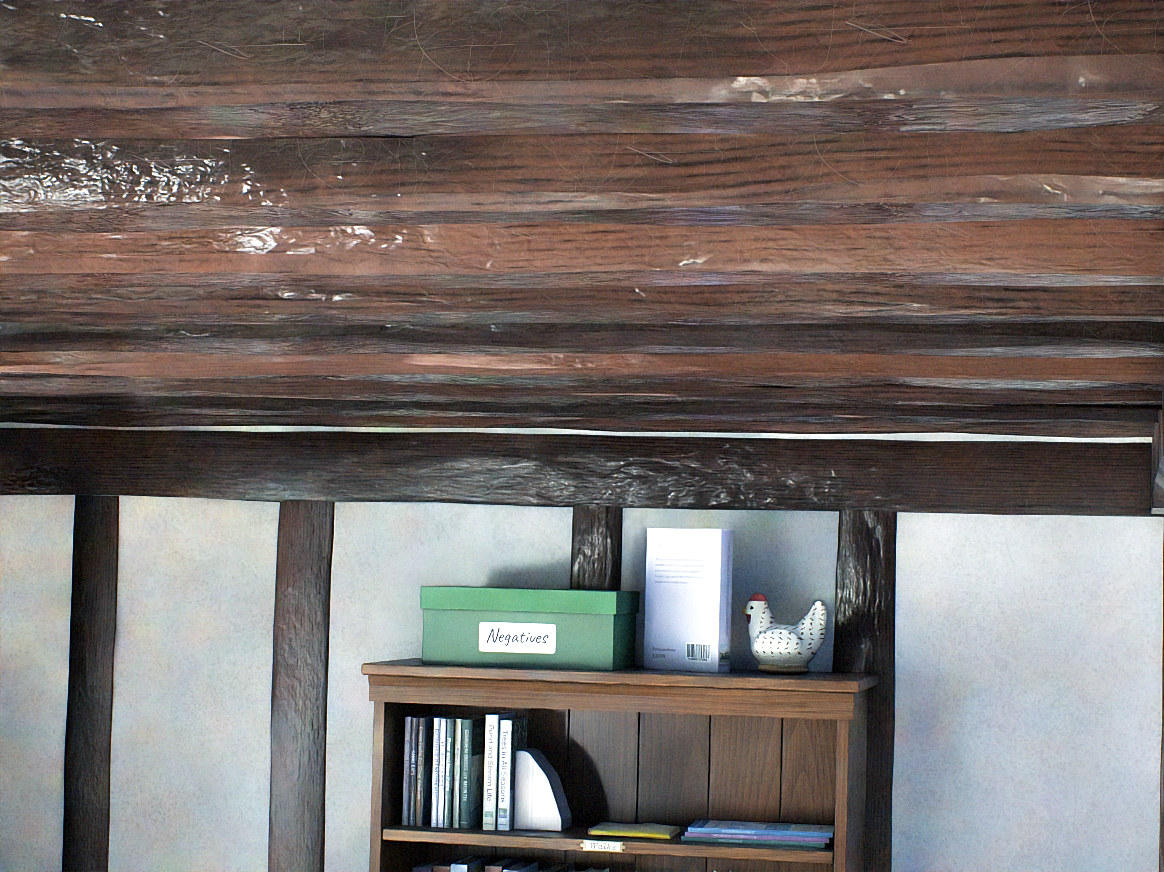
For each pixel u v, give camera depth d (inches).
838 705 154.36
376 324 95.95
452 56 49.41
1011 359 112.75
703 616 161.51
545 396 132.27
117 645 179.19
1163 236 72.45
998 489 165.18
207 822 176.70
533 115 51.09
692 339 102.63
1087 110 48.45
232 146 64.72
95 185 65.65
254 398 149.42
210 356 121.52
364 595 175.13
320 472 176.26
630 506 170.95
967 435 166.14
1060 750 163.33
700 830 157.79
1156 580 162.64
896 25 47.31
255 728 176.34
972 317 88.29
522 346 104.54
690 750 168.02
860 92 47.85
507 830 161.86
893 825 165.52
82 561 180.05
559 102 49.17
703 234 75.65
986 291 87.28
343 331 105.74
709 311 89.67
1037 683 163.97
